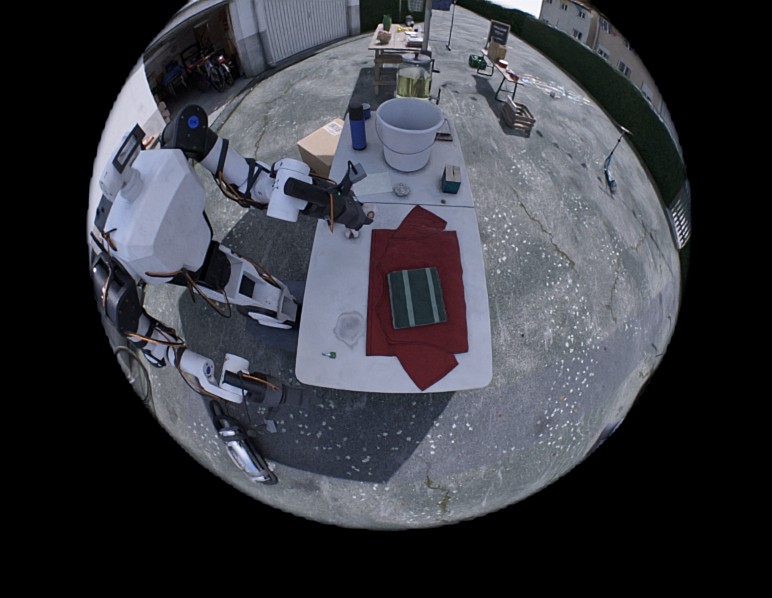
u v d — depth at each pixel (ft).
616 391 3.071
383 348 2.358
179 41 11.009
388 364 2.275
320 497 2.292
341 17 13.967
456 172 3.301
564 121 9.586
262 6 8.416
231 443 2.332
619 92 9.932
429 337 2.401
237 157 1.712
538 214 6.266
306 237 5.756
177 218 1.051
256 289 2.667
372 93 9.506
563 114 10.048
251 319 4.053
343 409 3.748
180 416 2.691
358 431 3.496
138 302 0.751
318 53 13.235
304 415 3.599
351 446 3.288
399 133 2.941
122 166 0.533
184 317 4.379
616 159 8.497
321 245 2.996
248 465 2.097
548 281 5.181
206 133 1.314
